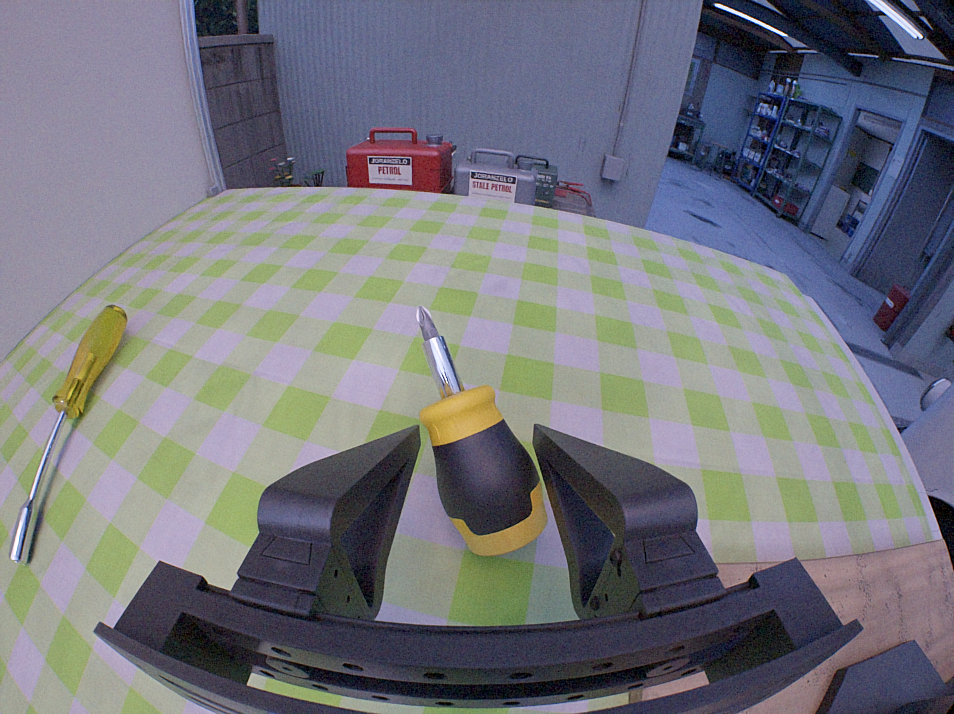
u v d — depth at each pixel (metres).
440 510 0.167
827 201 3.104
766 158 3.791
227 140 1.182
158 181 0.395
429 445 0.195
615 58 1.057
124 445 0.165
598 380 0.238
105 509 0.131
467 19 1.058
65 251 0.267
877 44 1.252
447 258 0.346
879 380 1.314
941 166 1.243
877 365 1.423
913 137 1.344
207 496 0.155
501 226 0.411
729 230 2.681
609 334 0.275
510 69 1.193
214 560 0.131
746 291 0.360
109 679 0.067
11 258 0.186
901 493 0.152
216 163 0.492
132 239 0.379
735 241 2.484
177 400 0.198
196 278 0.310
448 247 0.363
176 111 0.373
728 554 0.146
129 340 0.236
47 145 0.188
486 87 1.265
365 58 1.229
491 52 1.151
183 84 0.360
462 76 1.245
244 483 0.165
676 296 0.329
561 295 0.310
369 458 0.097
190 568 0.124
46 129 0.177
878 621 0.082
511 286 0.315
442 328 0.267
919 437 0.457
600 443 0.201
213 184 0.512
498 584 0.141
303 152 1.611
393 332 0.261
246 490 0.162
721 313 0.316
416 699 0.053
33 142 0.166
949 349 1.207
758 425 0.212
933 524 0.123
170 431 0.180
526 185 0.862
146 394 0.197
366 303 0.285
